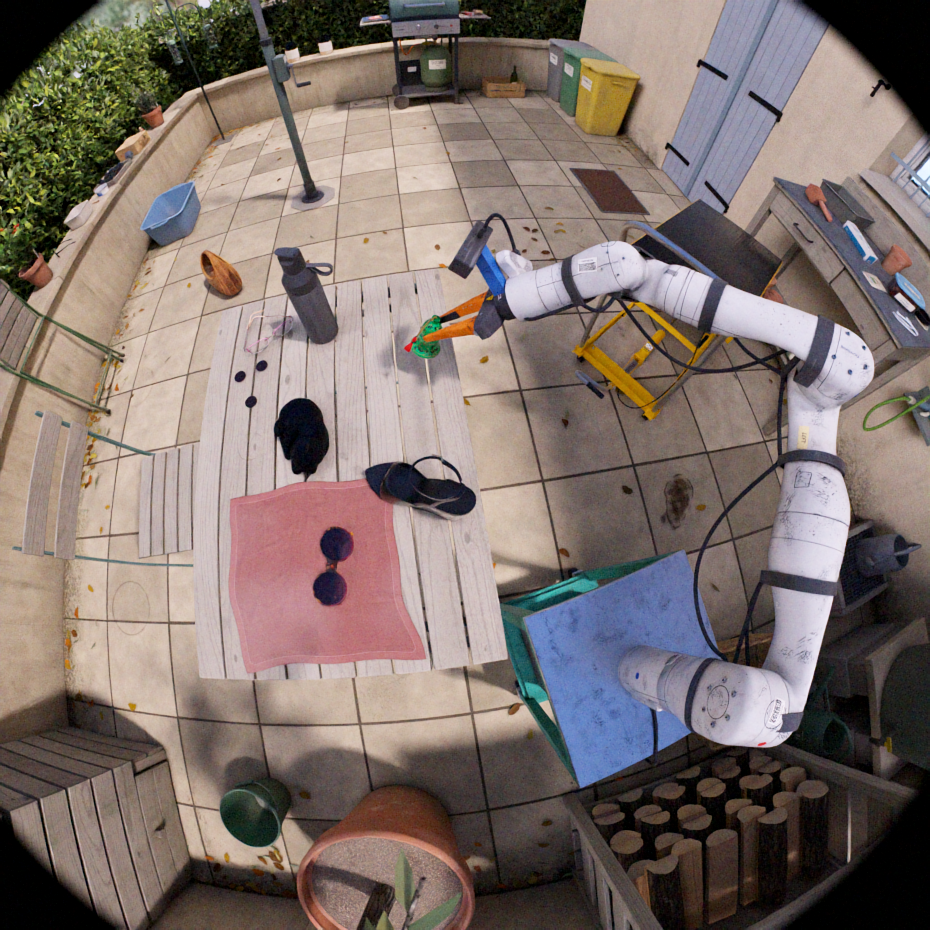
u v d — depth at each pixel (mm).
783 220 1083
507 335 1692
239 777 1038
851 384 283
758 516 1374
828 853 493
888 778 616
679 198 2199
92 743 912
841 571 1162
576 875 855
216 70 2440
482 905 821
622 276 419
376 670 587
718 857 550
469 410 1558
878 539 1078
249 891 839
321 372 791
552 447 1498
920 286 779
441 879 654
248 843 801
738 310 357
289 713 1146
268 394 775
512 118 2618
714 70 1390
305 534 667
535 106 2760
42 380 1268
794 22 769
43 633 1073
